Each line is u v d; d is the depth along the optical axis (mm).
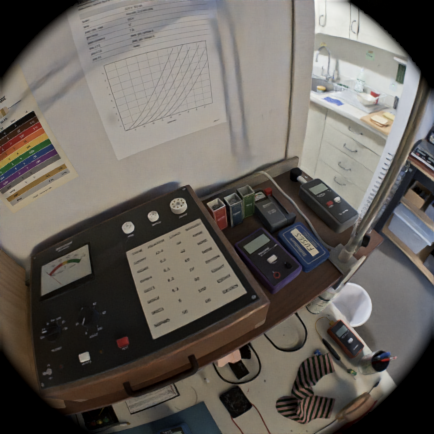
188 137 404
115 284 290
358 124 1340
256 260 385
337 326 604
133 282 290
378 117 1209
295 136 522
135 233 347
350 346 554
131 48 258
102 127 316
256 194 492
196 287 276
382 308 1294
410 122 174
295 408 466
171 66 303
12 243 345
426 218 1158
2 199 287
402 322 1184
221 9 268
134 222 363
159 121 356
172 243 326
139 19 234
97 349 230
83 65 242
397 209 1411
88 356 221
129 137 348
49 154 295
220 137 437
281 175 563
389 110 1376
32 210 334
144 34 252
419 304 1224
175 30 267
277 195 518
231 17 284
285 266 369
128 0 207
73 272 309
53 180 324
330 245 412
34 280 304
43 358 218
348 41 1455
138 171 400
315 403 480
